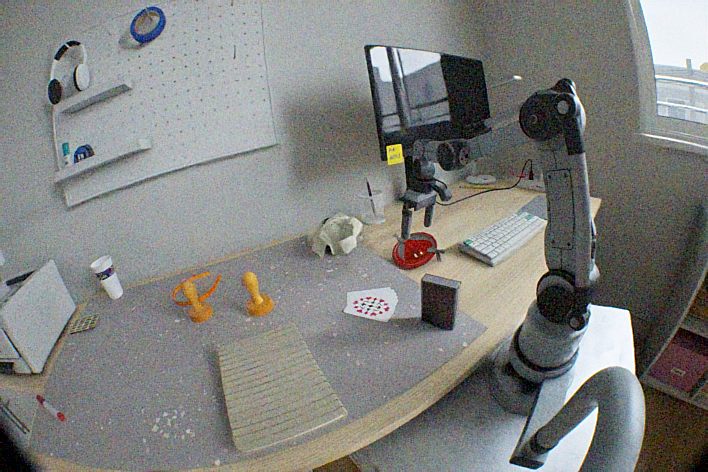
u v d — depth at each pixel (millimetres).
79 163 353
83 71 320
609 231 823
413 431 252
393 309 424
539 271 439
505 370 278
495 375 279
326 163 859
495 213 760
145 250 587
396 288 485
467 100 800
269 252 701
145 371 257
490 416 244
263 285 539
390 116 652
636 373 446
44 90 267
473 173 1164
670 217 506
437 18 973
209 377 281
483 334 332
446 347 322
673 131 509
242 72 632
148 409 187
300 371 294
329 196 889
